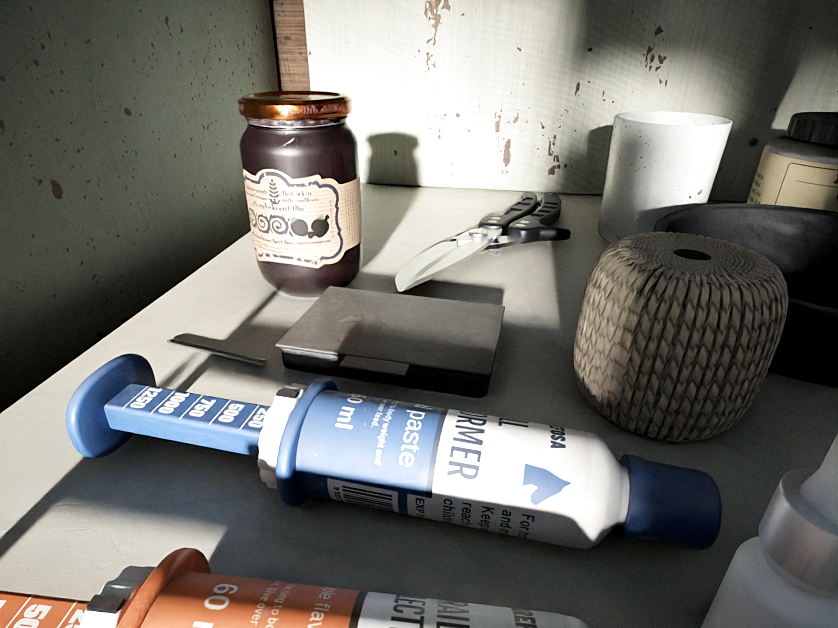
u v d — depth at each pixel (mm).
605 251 222
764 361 197
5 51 264
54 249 304
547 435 168
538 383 257
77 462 208
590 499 155
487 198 550
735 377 193
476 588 161
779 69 479
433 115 551
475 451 164
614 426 229
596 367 218
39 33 282
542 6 488
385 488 168
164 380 258
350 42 531
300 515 186
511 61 514
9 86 268
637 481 160
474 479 161
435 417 174
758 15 463
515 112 535
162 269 404
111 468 205
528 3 489
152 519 184
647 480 160
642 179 391
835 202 356
